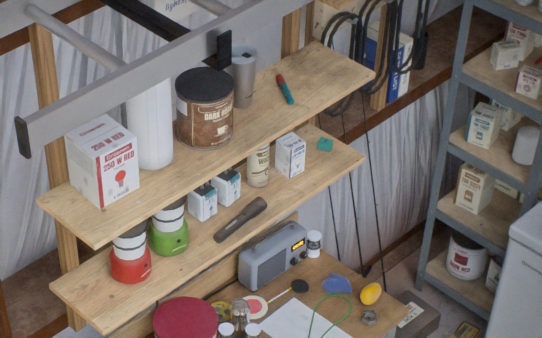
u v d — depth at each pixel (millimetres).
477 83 4064
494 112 4248
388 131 4460
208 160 2905
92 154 2668
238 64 2958
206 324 3331
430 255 5066
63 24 2370
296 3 2468
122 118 3099
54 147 2762
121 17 3046
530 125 4398
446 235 5164
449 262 4781
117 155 2705
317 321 3579
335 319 3585
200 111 2852
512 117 4343
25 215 3187
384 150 4521
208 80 2895
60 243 3003
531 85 3942
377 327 3554
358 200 4583
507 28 4111
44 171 3146
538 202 4500
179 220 3026
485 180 4418
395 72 3858
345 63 3229
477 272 4748
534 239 3921
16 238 3218
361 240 4798
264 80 3175
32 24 2529
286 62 3241
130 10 2503
